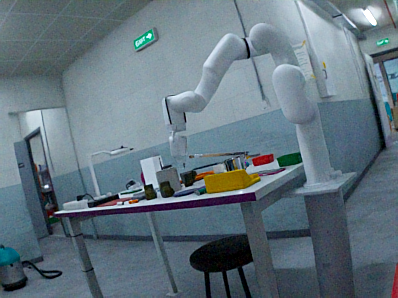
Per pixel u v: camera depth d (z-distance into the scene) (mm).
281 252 2550
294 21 3285
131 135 3948
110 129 4198
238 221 3176
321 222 1061
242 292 2015
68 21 3231
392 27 6242
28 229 4011
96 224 4842
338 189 965
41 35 3309
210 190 1083
